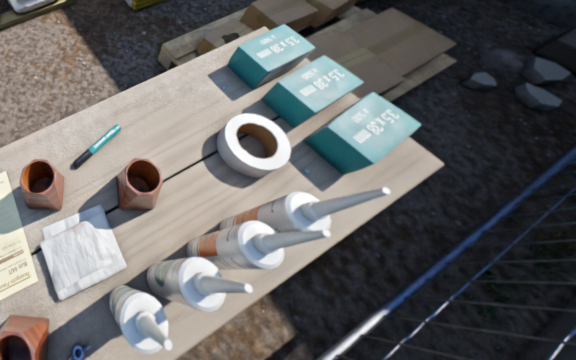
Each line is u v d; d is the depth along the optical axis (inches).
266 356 37.33
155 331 8.87
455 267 41.51
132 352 16.90
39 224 21.16
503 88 57.43
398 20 55.80
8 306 18.48
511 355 36.13
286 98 23.68
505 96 56.42
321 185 21.61
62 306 18.33
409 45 52.19
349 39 47.82
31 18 76.88
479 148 50.97
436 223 44.78
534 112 54.21
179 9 76.00
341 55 46.11
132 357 16.78
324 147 22.23
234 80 27.46
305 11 56.47
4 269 19.64
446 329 37.83
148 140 24.45
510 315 38.25
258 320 39.40
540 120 53.25
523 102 55.35
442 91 57.82
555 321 37.38
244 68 26.61
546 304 38.68
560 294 39.18
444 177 48.54
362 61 45.20
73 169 23.38
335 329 38.44
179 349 16.86
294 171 22.31
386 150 19.96
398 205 46.51
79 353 17.01
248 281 18.52
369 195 10.20
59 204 20.81
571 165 48.50
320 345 37.63
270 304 40.30
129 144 24.34
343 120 21.41
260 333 38.63
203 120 25.23
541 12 66.73
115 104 26.68
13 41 72.68
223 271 18.90
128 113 26.06
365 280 41.24
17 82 65.17
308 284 41.34
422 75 53.76
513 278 40.43
